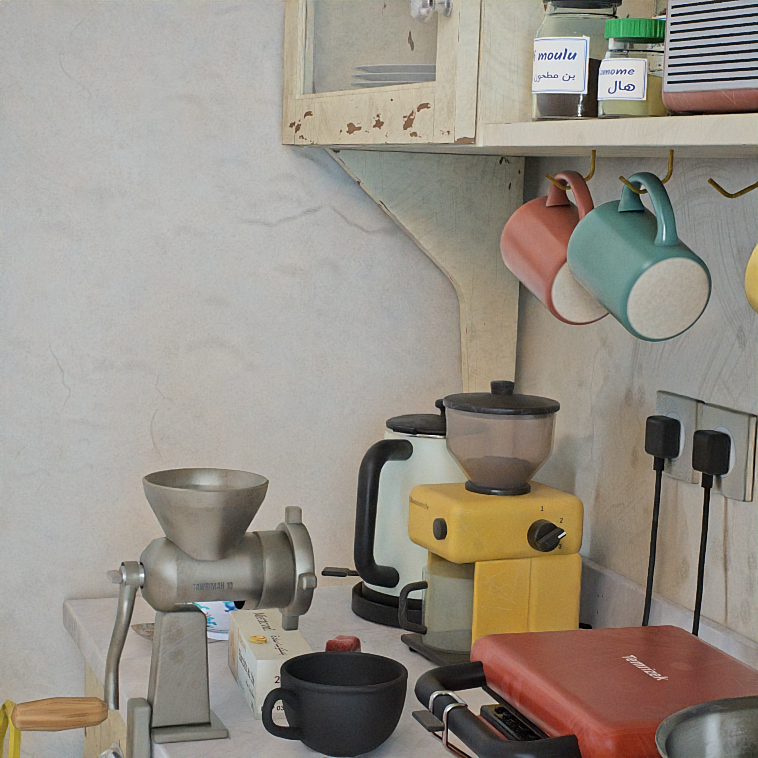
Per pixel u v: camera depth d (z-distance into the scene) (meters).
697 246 1.710
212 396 2.001
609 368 1.890
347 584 2.088
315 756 1.456
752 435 1.606
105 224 1.934
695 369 1.715
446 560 1.802
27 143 1.894
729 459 1.633
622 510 1.864
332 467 2.062
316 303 2.030
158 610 1.476
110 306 1.947
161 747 1.468
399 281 2.062
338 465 2.065
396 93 1.598
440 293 2.082
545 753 1.215
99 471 1.966
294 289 2.019
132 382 1.967
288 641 1.603
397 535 1.883
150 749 1.487
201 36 1.945
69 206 1.918
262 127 1.982
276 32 1.973
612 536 1.886
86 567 1.975
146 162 1.941
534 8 1.470
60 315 1.929
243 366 2.009
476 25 1.459
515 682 1.341
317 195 2.014
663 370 1.777
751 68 1.120
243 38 1.961
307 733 1.431
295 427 2.040
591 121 1.276
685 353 1.734
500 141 1.434
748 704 0.846
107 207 1.932
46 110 1.896
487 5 1.456
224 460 2.015
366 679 1.511
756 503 1.611
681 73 1.192
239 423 2.016
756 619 1.613
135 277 1.953
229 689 1.634
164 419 1.985
